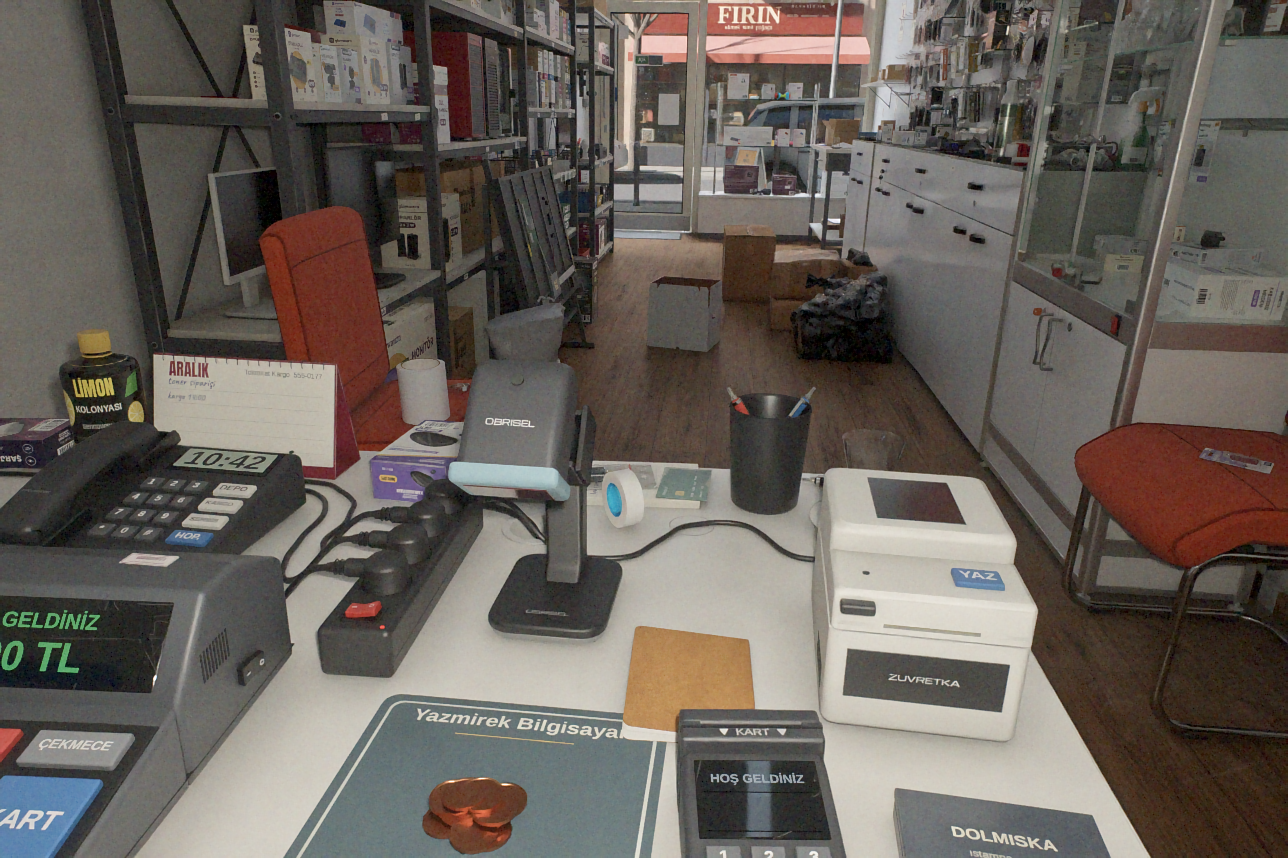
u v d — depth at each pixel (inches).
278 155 75.92
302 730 23.01
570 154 217.43
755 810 18.25
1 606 20.91
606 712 23.83
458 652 26.37
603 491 35.06
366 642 24.51
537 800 20.77
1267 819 60.51
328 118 83.11
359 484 38.06
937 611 21.64
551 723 23.36
